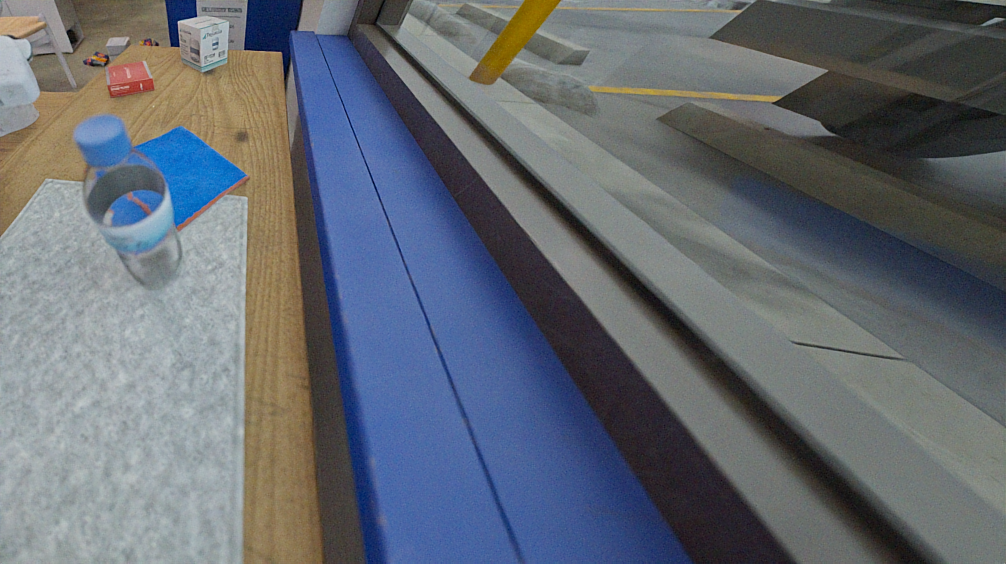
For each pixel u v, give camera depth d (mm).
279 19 1069
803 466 126
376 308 216
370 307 217
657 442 144
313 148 368
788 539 111
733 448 130
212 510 174
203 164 412
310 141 382
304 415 208
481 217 263
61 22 2473
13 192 388
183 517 172
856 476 118
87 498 178
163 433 200
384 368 187
